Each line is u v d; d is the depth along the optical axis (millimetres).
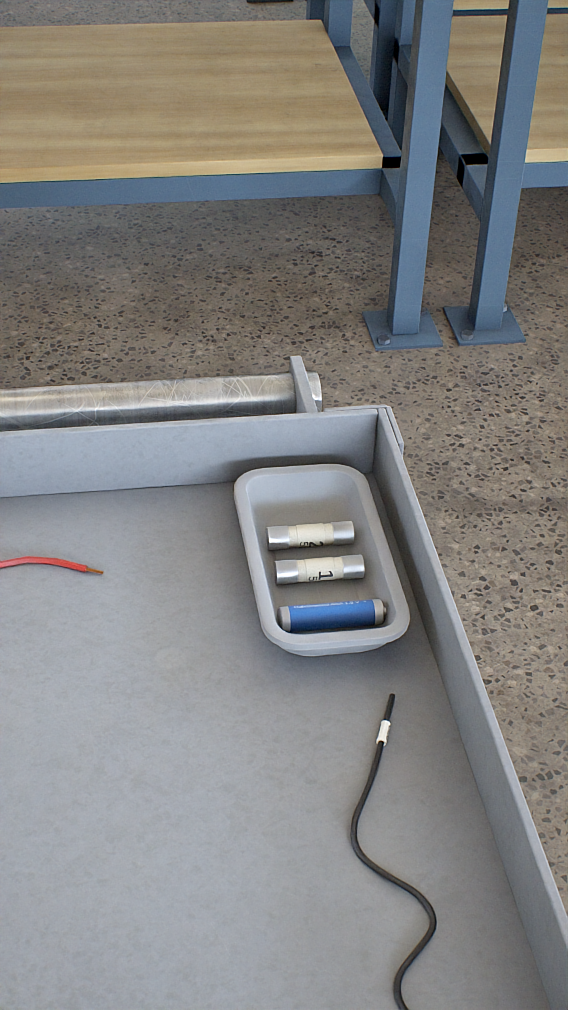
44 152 2180
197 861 552
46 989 508
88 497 711
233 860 552
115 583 665
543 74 2461
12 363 2159
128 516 701
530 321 2299
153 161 2171
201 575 672
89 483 711
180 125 2264
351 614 637
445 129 2342
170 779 581
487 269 2198
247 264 2398
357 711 612
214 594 662
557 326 2291
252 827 564
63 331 2228
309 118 2300
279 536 675
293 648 617
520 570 1856
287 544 676
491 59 2500
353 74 2486
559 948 495
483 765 572
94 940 524
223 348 2210
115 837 558
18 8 3173
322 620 636
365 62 3026
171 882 544
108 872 546
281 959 521
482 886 548
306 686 622
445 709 615
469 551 1880
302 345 2224
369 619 639
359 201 2574
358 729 604
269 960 520
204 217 2510
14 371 2144
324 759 592
